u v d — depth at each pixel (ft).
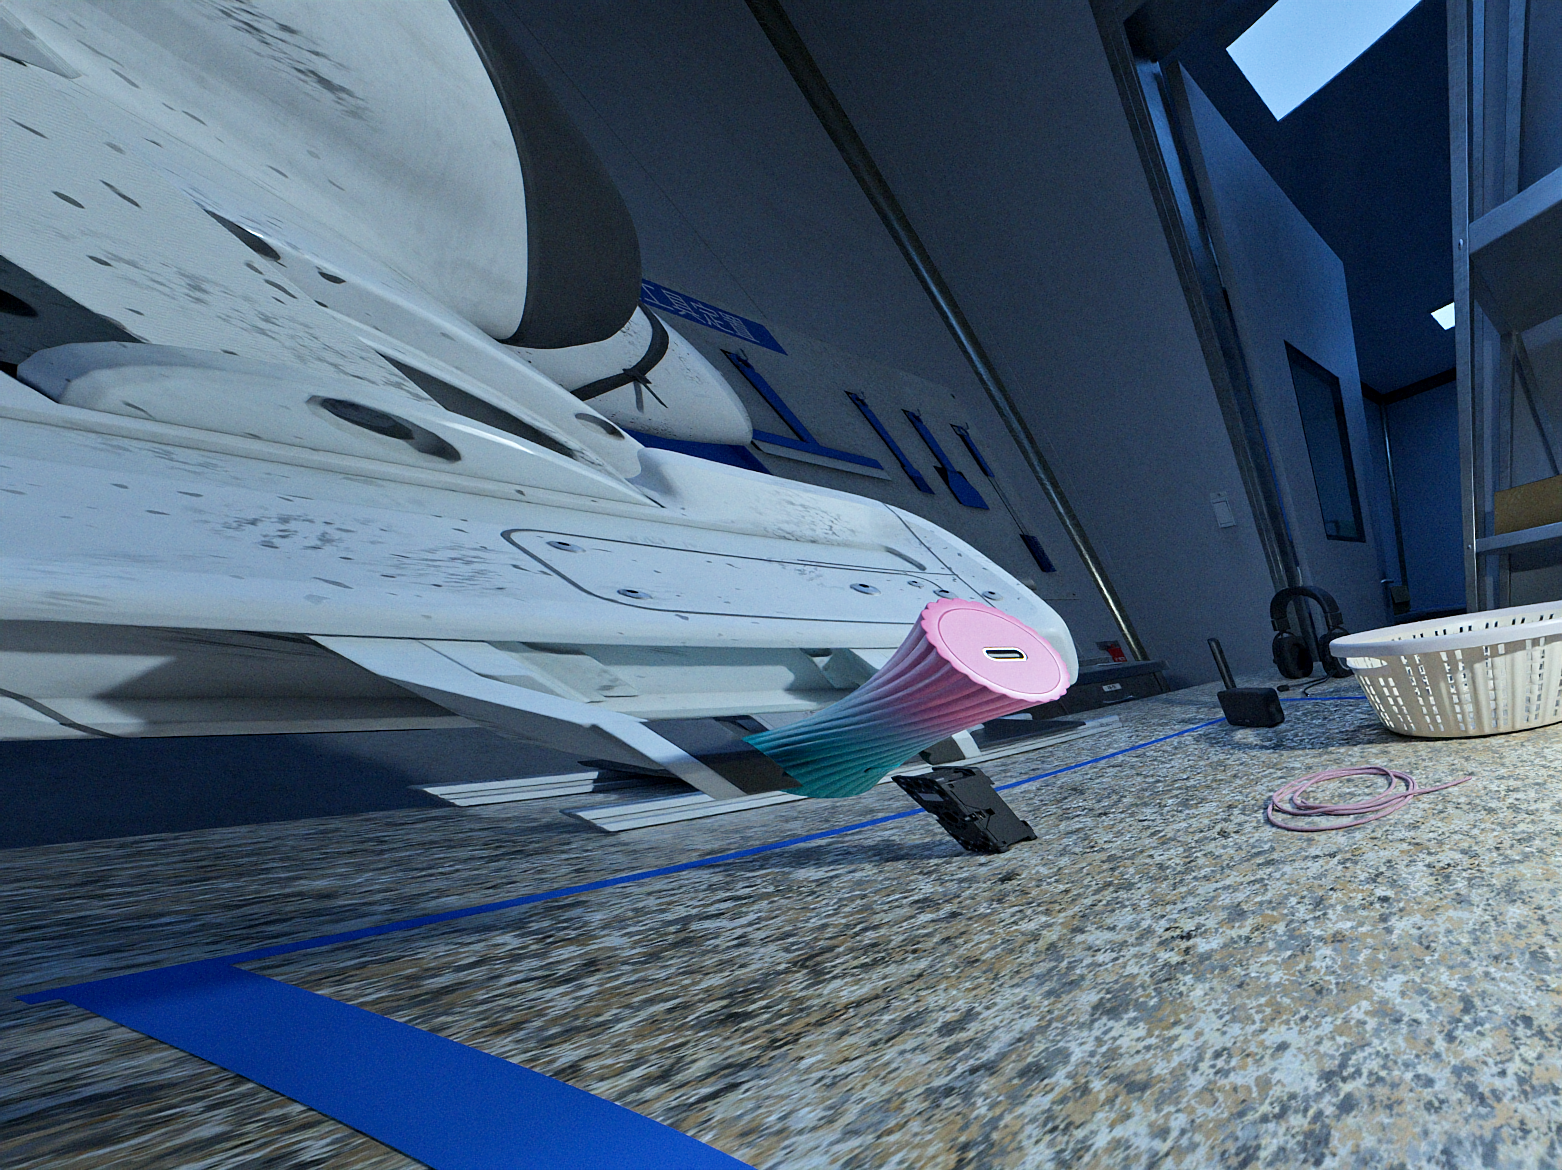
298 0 0.636
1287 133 7.108
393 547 0.526
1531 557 5.259
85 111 0.594
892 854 1.254
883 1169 0.517
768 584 0.624
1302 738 1.945
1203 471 6.145
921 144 5.697
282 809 4.350
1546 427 4.552
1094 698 5.967
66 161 0.521
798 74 5.780
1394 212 8.305
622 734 0.512
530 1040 0.780
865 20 5.437
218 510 0.508
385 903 1.226
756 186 5.506
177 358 0.529
